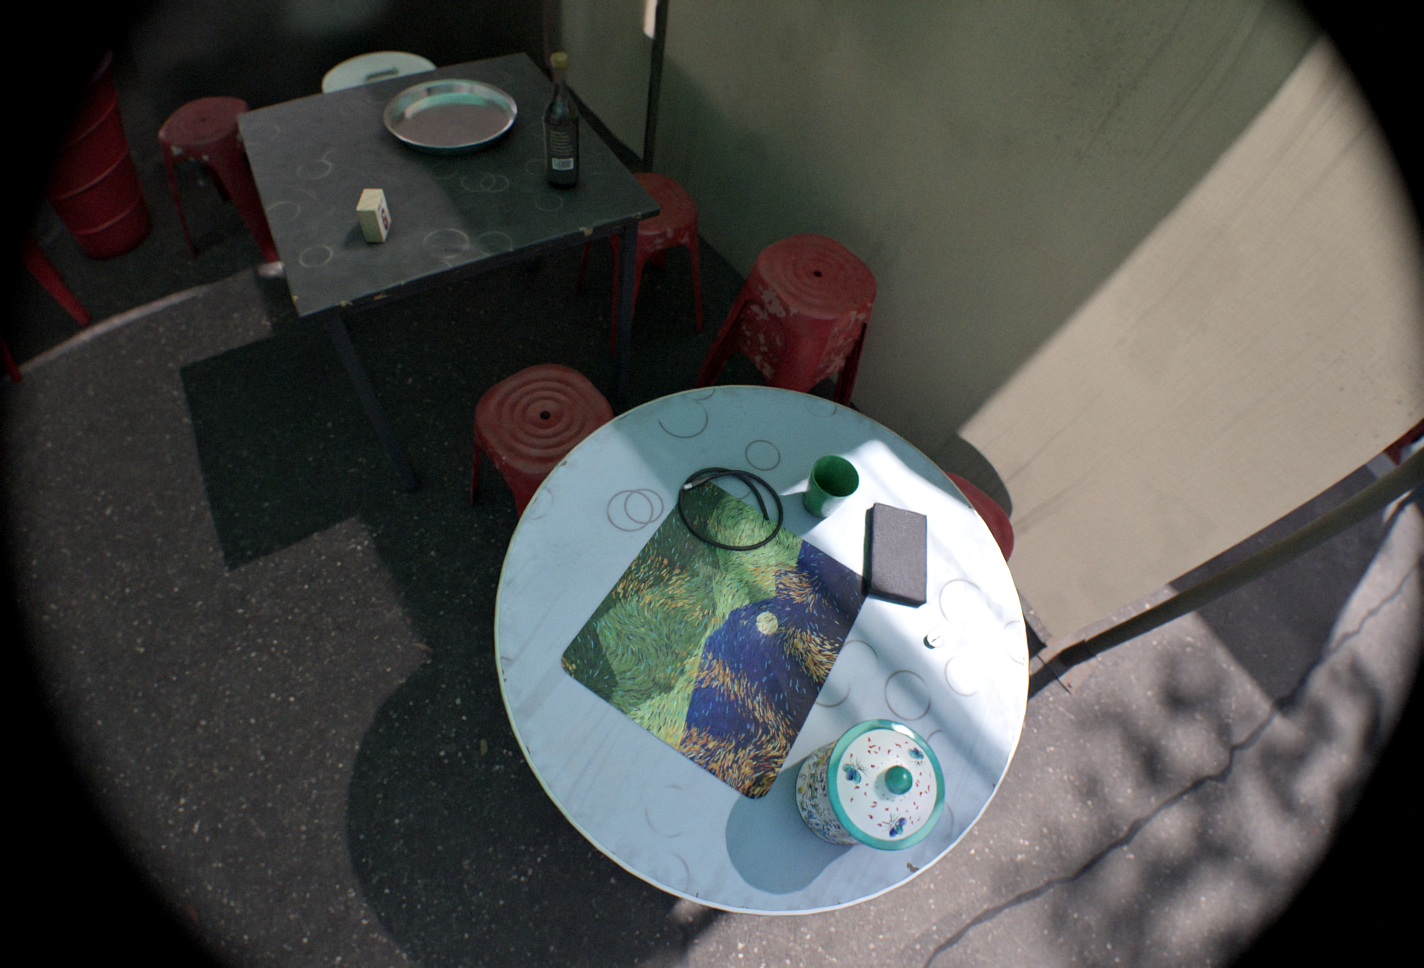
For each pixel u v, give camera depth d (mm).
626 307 1622
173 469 1605
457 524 1674
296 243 1149
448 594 1571
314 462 1696
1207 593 1284
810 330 1444
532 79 1579
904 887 1372
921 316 1699
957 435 1782
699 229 2420
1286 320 977
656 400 1086
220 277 1986
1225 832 1527
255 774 1269
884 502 1050
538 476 1308
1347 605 2025
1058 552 1629
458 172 1330
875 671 892
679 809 757
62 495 1495
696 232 1878
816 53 1626
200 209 2141
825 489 1038
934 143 1432
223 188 2140
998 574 1011
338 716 1371
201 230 2086
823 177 1789
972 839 1450
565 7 2569
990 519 1423
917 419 1874
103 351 1756
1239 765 1641
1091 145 1162
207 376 1778
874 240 1718
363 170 1290
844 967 1265
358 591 1533
